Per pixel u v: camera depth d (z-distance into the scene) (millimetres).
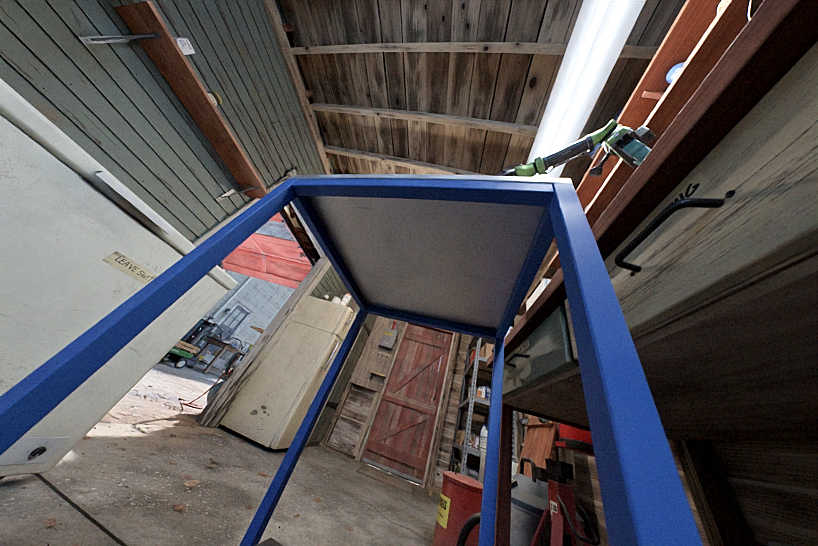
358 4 1322
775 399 282
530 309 587
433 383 3020
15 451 531
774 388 263
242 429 1691
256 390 1887
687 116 217
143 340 760
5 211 467
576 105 967
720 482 545
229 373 2117
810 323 176
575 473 1130
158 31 884
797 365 219
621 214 300
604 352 144
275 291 10273
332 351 2225
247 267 4254
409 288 648
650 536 88
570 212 252
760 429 372
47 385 184
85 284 606
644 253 279
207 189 1353
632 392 126
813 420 297
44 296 540
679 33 701
